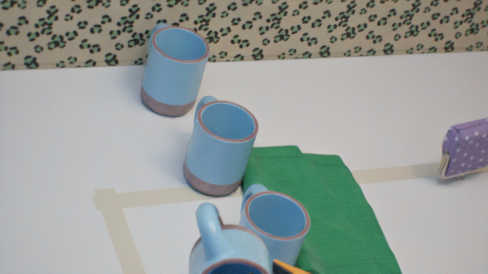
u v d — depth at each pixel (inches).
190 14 66.07
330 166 64.36
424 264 60.52
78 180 58.93
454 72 74.82
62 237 55.73
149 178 60.32
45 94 63.33
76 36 64.19
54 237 55.61
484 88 74.26
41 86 63.75
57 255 54.80
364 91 70.83
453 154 63.57
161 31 63.36
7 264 53.65
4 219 55.70
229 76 68.63
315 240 59.40
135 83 65.96
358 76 71.87
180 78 62.40
